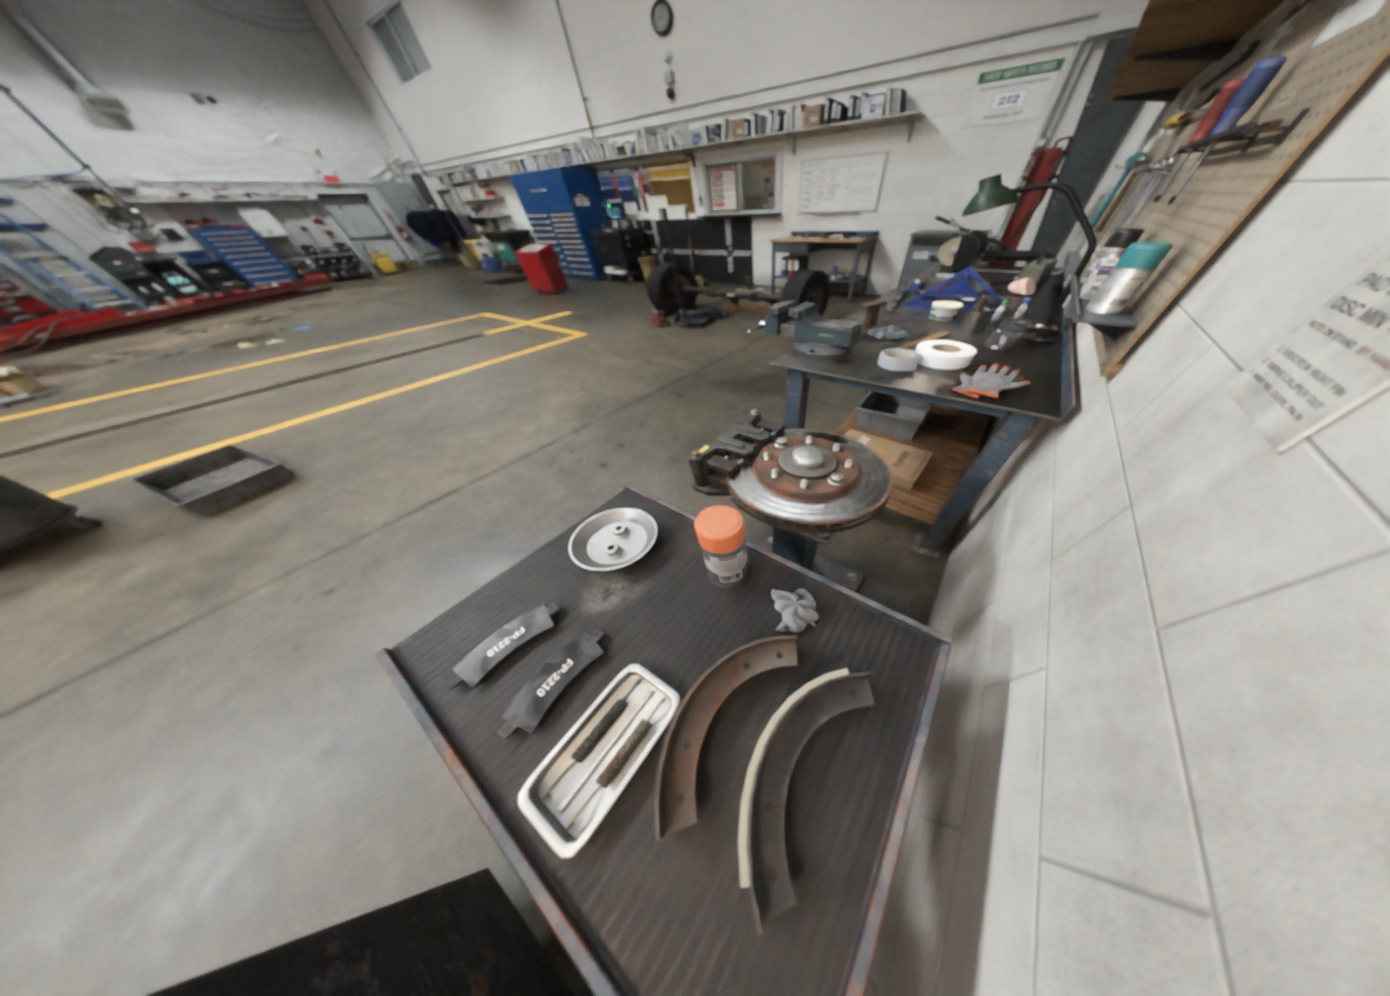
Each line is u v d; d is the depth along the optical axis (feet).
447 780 2.909
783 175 15.457
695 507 5.423
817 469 2.341
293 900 2.424
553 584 1.938
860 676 1.374
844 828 1.143
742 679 1.431
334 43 24.737
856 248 15.652
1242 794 0.689
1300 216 1.360
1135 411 1.822
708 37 13.640
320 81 25.312
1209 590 0.961
